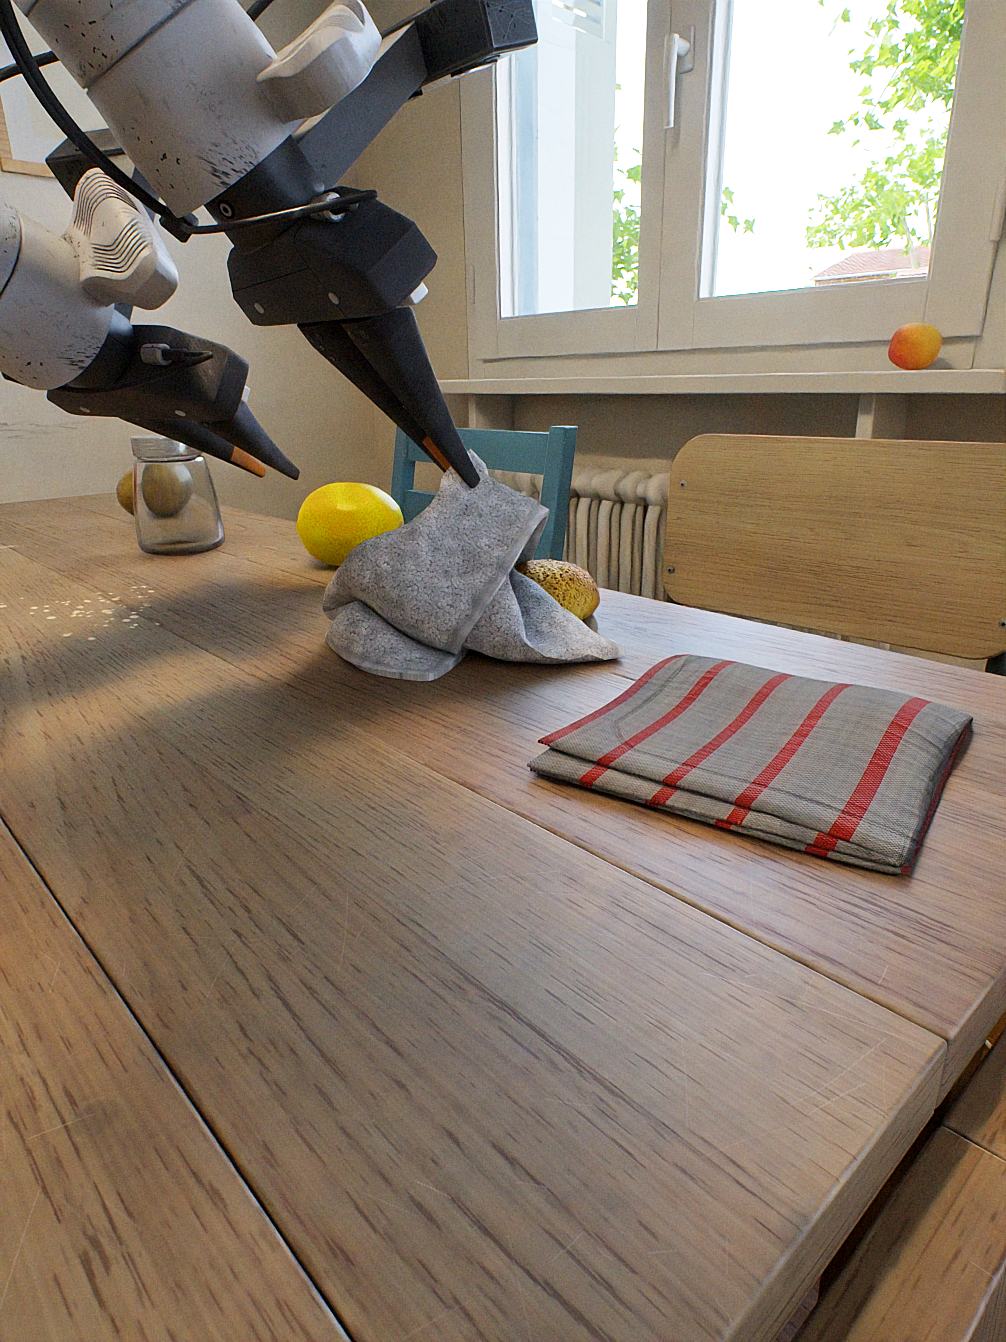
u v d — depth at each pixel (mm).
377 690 427
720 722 361
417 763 345
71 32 298
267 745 365
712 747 337
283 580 670
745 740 343
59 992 218
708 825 293
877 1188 183
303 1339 138
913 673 436
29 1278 148
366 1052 197
